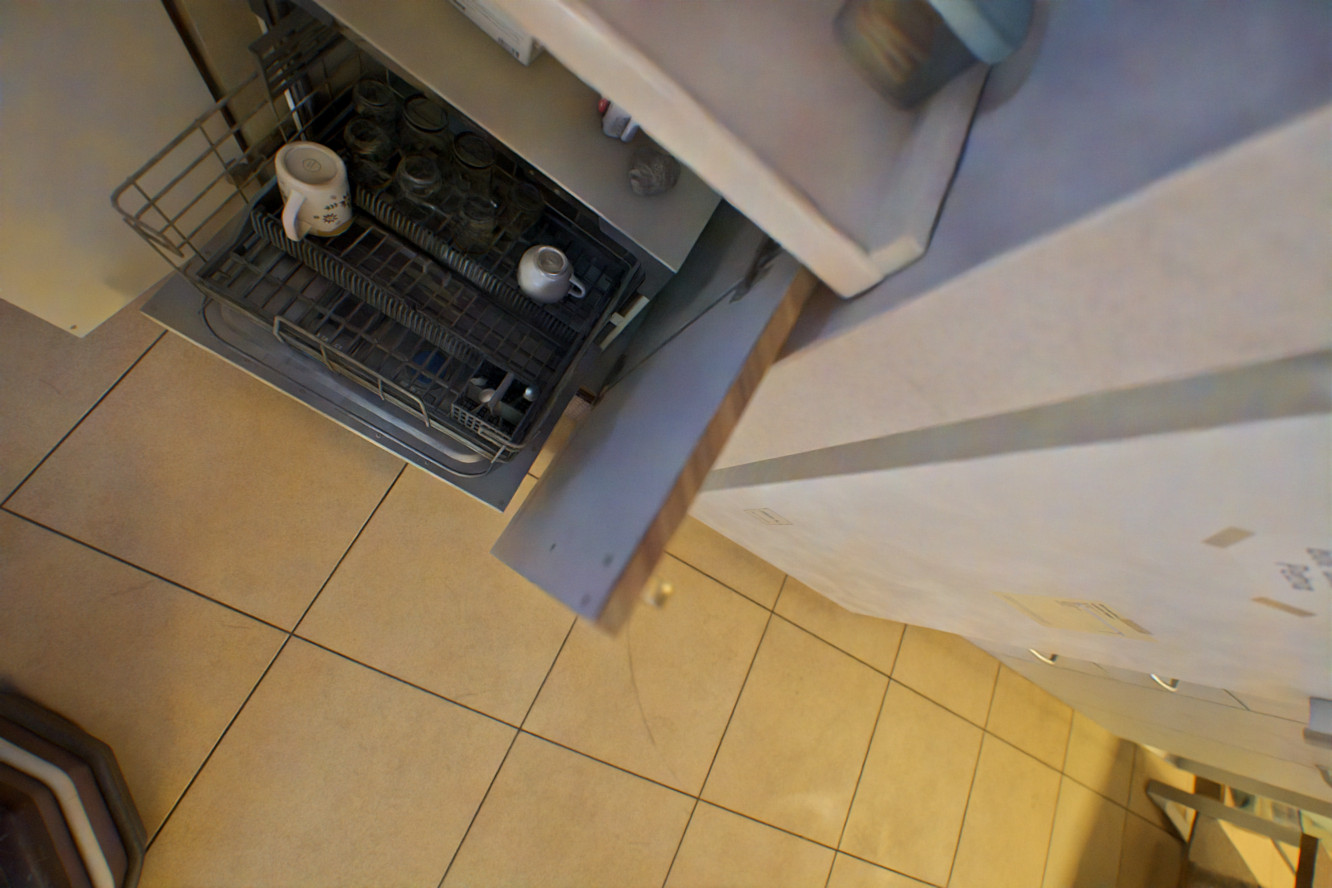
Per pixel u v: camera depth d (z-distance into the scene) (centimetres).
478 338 81.6
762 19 32.1
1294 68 16.4
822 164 32.4
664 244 62.0
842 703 133.2
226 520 84.4
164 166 61.9
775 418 50.0
